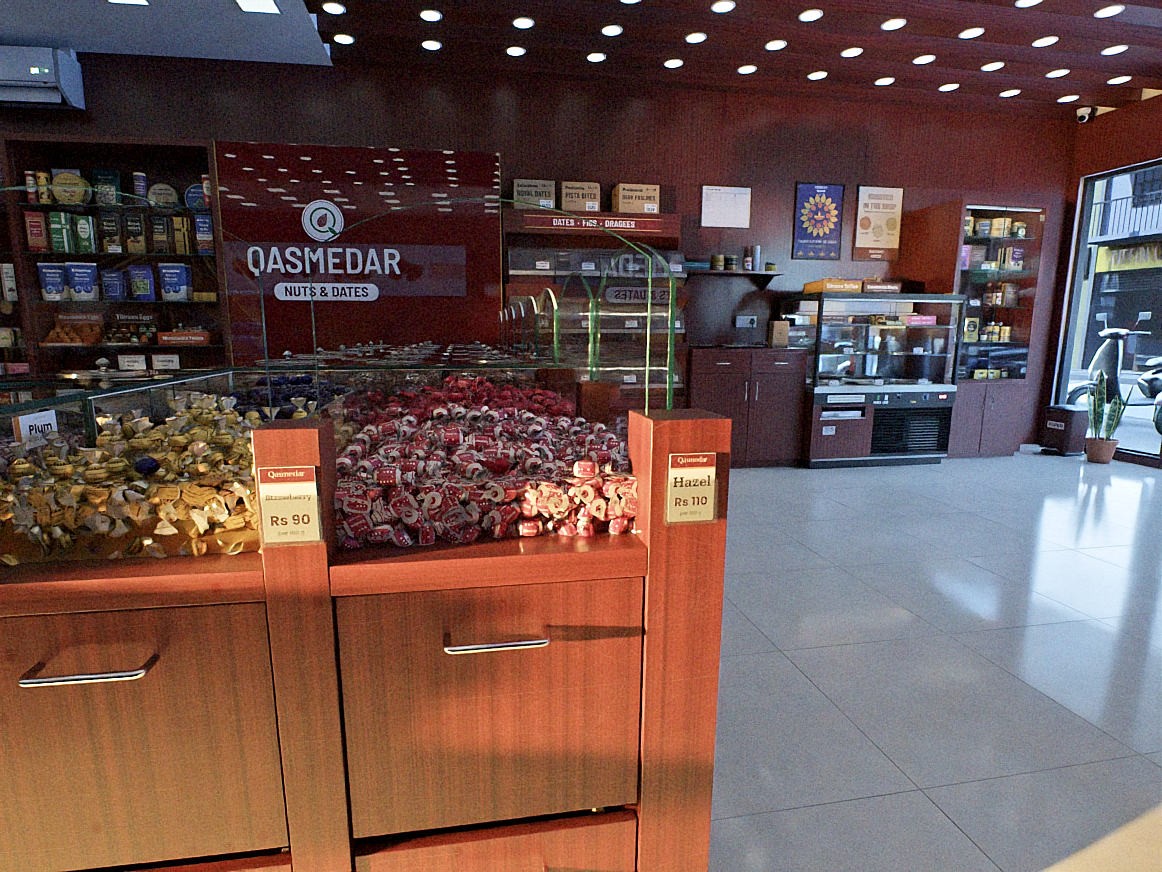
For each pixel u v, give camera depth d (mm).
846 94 4606
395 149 3927
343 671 666
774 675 1816
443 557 666
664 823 765
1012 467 4620
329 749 673
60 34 3620
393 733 689
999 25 3549
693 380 4347
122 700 632
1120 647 1962
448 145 4318
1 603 591
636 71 4325
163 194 3981
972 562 2705
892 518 3351
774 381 4453
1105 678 1785
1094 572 2584
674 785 757
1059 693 1713
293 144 3823
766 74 4247
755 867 1158
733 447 4488
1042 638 2025
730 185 4687
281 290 3959
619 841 765
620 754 743
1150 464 4639
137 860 664
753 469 4552
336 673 661
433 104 4255
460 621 679
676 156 4596
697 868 786
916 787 1361
